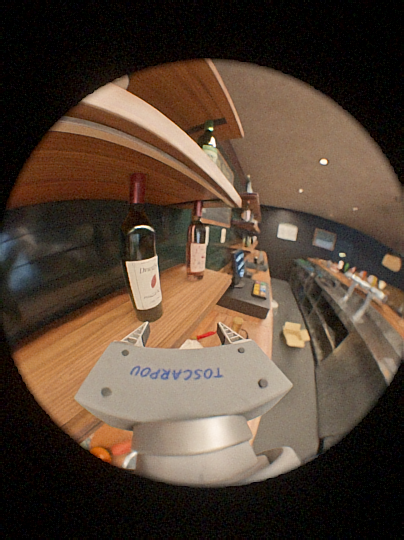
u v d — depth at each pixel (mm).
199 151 113
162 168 124
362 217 909
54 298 124
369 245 1415
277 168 1047
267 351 455
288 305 2247
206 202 341
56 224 106
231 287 882
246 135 598
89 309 204
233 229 1455
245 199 1224
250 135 585
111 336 160
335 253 2358
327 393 362
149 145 65
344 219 1567
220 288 393
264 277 1409
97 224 211
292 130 343
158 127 50
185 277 459
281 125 342
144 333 112
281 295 2679
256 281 948
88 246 203
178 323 230
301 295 2181
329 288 1238
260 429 359
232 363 65
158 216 405
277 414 457
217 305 827
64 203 107
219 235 1048
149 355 64
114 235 270
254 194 1022
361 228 1333
